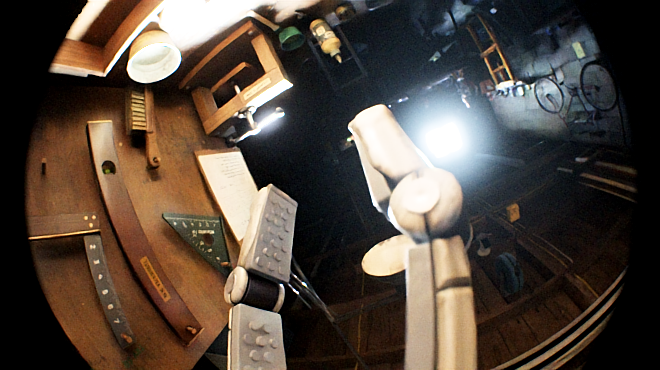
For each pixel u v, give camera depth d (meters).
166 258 0.340
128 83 0.316
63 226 0.130
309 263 2.268
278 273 0.059
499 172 2.746
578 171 0.927
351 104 4.402
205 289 0.399
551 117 2.036
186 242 0.407
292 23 0.478
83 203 0.196
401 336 1.203
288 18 0.448
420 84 2.202
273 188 0.076
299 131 4.398
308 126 4.361
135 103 0.312
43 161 0.100
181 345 0.271
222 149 0.612
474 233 1.846
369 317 1.543
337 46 0.531
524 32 1.666
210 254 0.422
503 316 0.813
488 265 1.210
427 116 2.709
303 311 1.812
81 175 0.200
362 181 4.788
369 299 1.635
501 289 0.915
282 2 0.374
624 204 0.541
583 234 0.820
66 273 0.126
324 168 4.860
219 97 0.690
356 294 1.935
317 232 4.289
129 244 0.235
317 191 5.052
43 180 0.114
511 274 0.788
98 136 0.207
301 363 1.186
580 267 0.633
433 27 2.308
